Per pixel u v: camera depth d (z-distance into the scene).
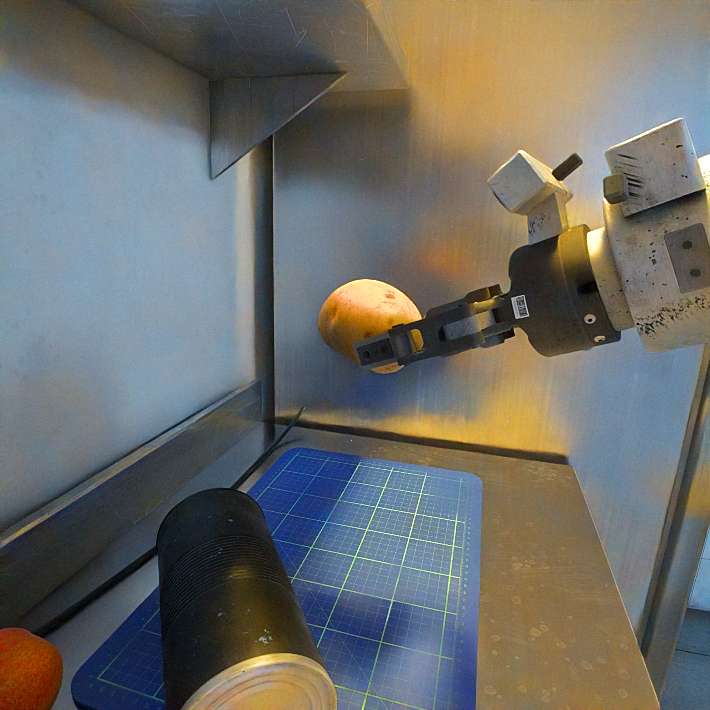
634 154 0.225
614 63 0.614
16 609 0.400
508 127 0.665
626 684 0.364
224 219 0.725
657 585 0.769
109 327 0.518
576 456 0.746
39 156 0.415
